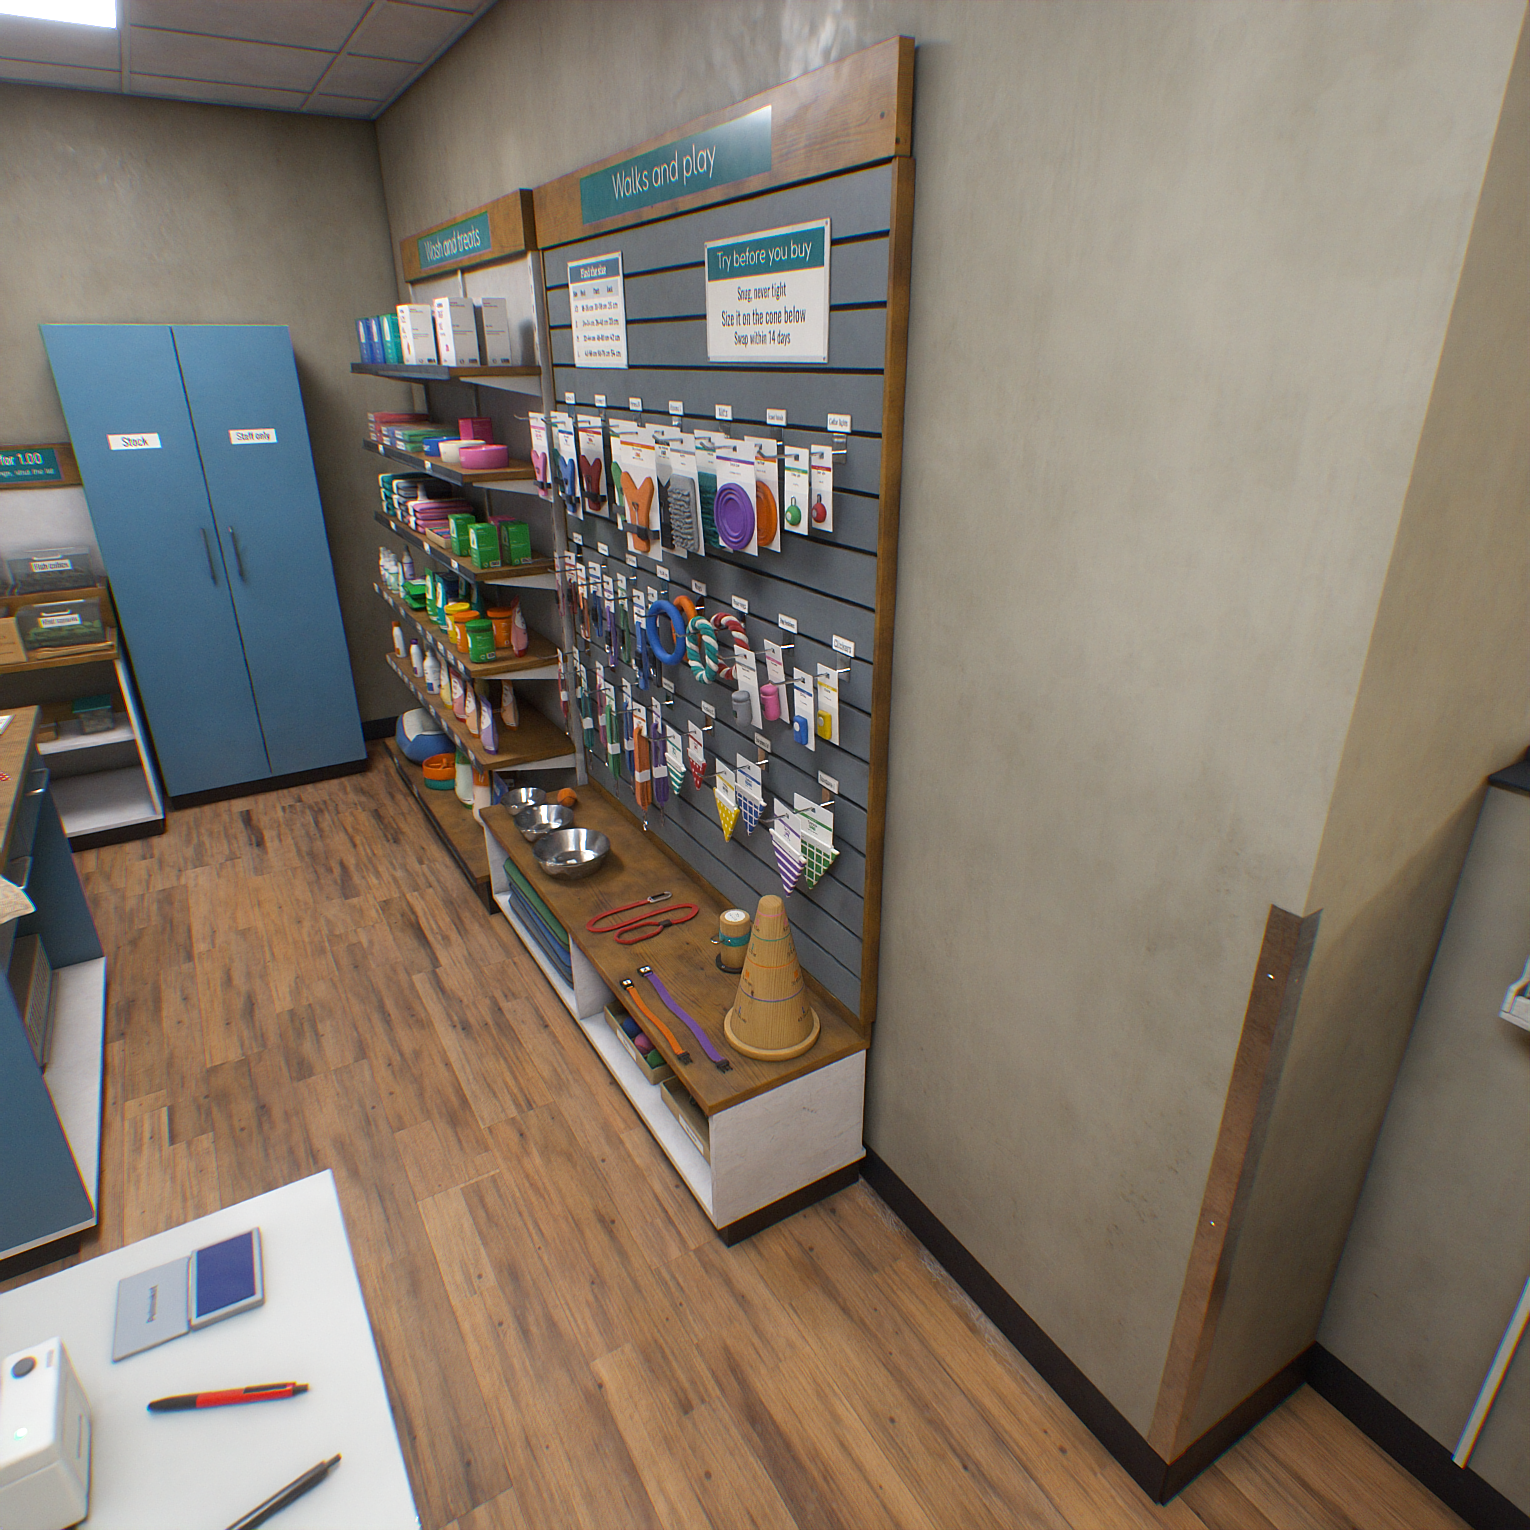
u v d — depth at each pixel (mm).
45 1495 772
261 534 3924
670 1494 1646
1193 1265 1451
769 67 1723
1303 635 1107
